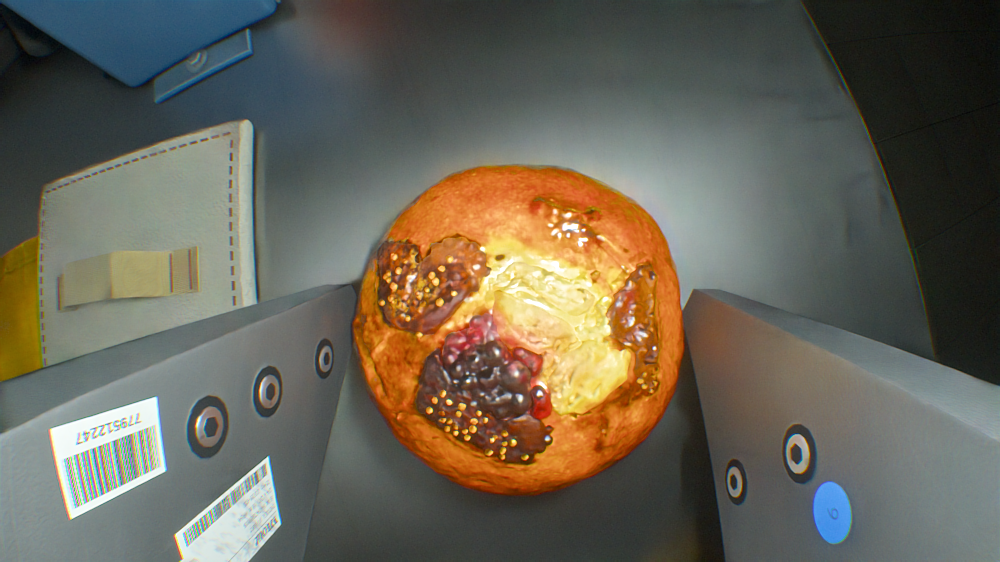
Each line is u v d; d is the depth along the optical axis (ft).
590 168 0.461
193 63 0.451
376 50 0.472
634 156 0.462
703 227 0.456
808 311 0.448
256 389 0.192
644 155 0.462
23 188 0.458
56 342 0.411
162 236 0.427
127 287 0.378
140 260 0.395
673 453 0.435
